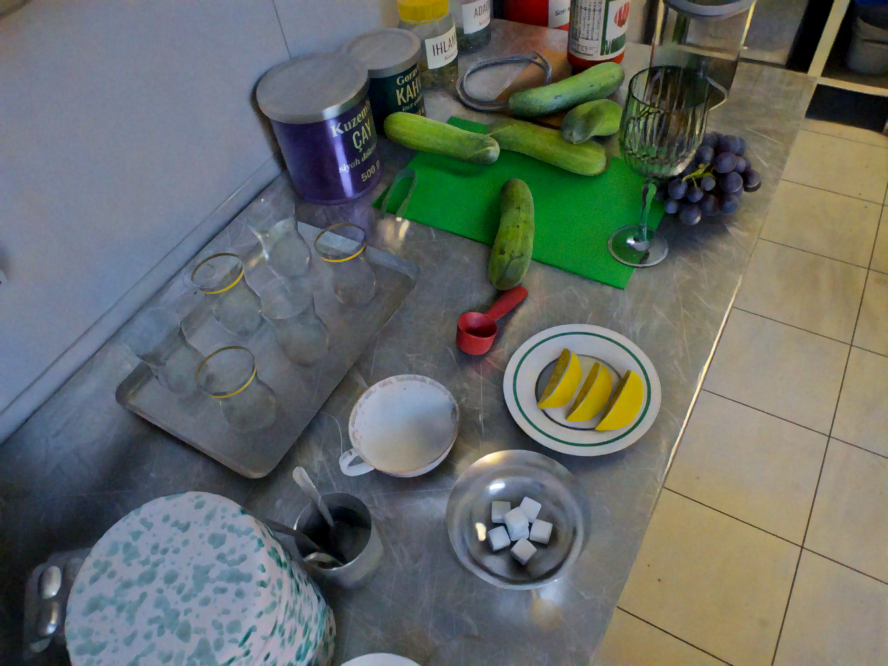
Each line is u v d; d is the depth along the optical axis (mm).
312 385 638
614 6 804
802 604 1258
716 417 1532
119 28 601
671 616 1273
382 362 648
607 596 488
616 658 1237
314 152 742
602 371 581
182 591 357
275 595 366
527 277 698
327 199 800
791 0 2041
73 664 340
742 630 1242
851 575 1281
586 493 541
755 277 1783
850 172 2004
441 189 798
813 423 1495
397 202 792
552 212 752
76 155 609
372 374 640
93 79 597
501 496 538
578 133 711
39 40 541
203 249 783
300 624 405
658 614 1278
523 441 577
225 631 341
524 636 477
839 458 1435
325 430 606
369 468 554
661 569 1331
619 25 829
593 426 572
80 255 651
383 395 575
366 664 417
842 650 1200
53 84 566
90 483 597
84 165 620
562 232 730
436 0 853
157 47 644
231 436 611
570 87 838
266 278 738
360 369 645
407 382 573
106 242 673
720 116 838
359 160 773
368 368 645
